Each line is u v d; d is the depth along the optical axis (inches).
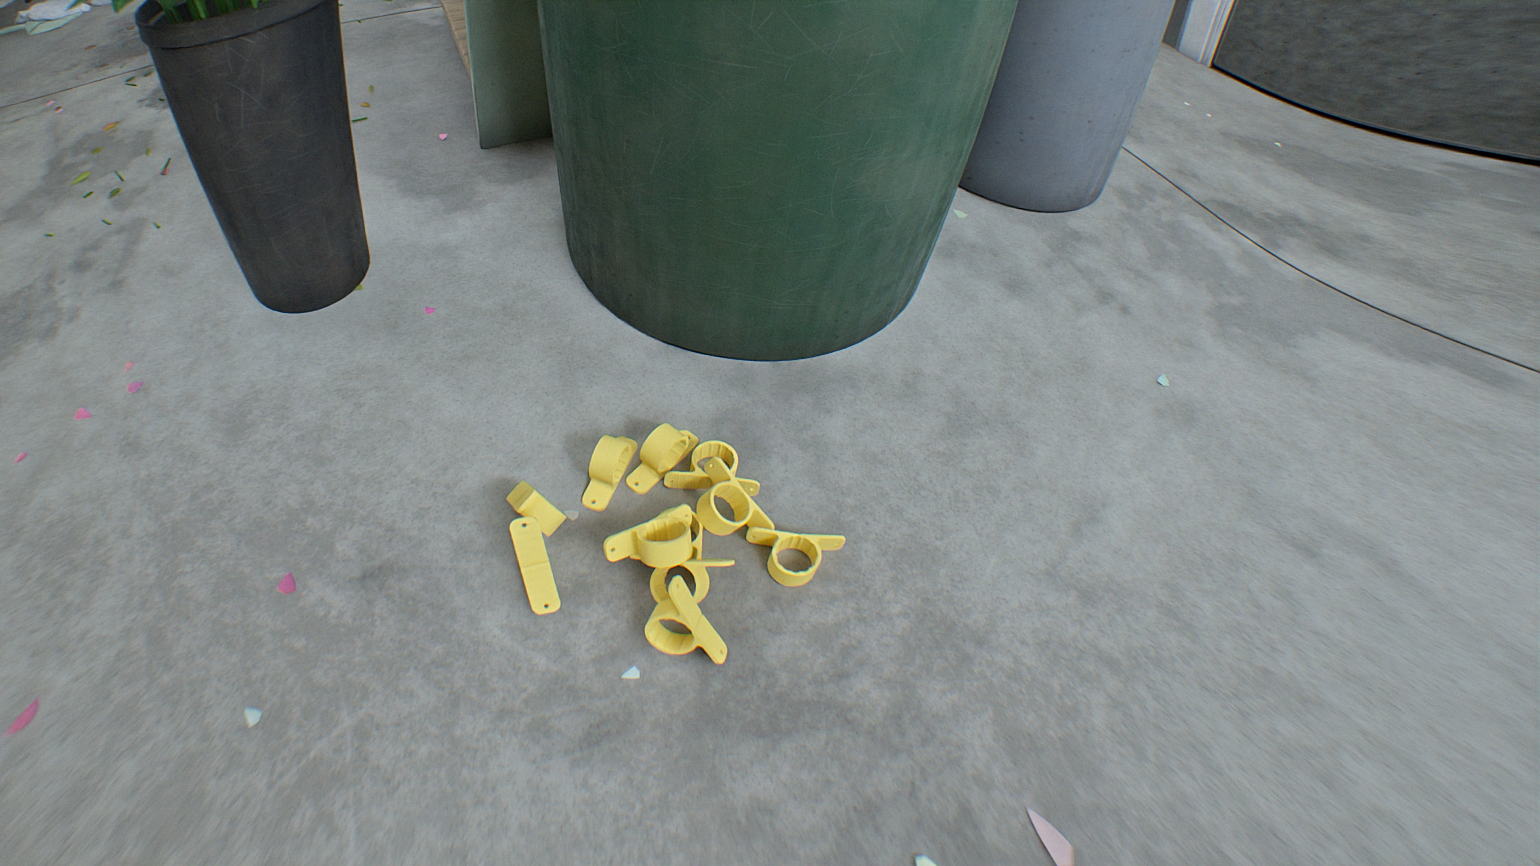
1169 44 56.13
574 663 15.09
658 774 12.44
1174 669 13.45
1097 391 21.86
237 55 19.02
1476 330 23.63
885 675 14.28
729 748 12.96
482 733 13.20
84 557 15.63
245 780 11.73
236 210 22.41
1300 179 34.78
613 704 14.09
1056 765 12.01
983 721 12.85
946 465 20.02
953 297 26.81
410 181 33.99
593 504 19.31
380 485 19.60
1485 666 14.15
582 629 15.97
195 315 25.36
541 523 17.65
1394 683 13.62
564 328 25.70
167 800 11.47
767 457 20.80
